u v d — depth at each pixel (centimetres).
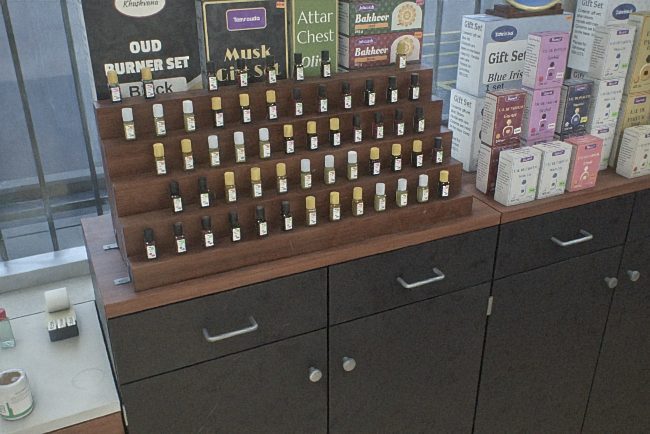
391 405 157.9
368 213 135.8
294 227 130.0
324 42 143.6
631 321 189.2
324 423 150.2
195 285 120.1
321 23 141.5
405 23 148.5
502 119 148.8
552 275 164.6
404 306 146.1
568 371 185.5
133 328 118.1
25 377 118.3
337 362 144.0
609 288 177.7
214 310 124.2
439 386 163.0
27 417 119.3
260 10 134.6
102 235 137.9
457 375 164.3
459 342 159.4
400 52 145.1
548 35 144.9
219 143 128.4
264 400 139.2
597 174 168.2
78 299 155.1
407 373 155.7
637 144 161.5
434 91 200.8
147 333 119.8
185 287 119.3
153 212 122.2
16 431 116.3
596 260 170.0
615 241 170.3
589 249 166.8
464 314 156.0
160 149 120.0
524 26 158.8
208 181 125.4
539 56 146.2
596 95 159.6
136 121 124.3
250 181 129.4
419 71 147.6
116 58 126.0
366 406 154.1
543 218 154.3
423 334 152.6
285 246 127.7
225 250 122.2
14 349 137.6
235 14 132.7
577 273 168.7
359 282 137.3
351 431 155.4
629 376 201.4
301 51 142.2
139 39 126.5
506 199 149.8
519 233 152.8
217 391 132.6
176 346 123.7
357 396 151.4
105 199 170.8
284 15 137.2
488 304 158.0
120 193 118.7
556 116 155.9
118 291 117.8
